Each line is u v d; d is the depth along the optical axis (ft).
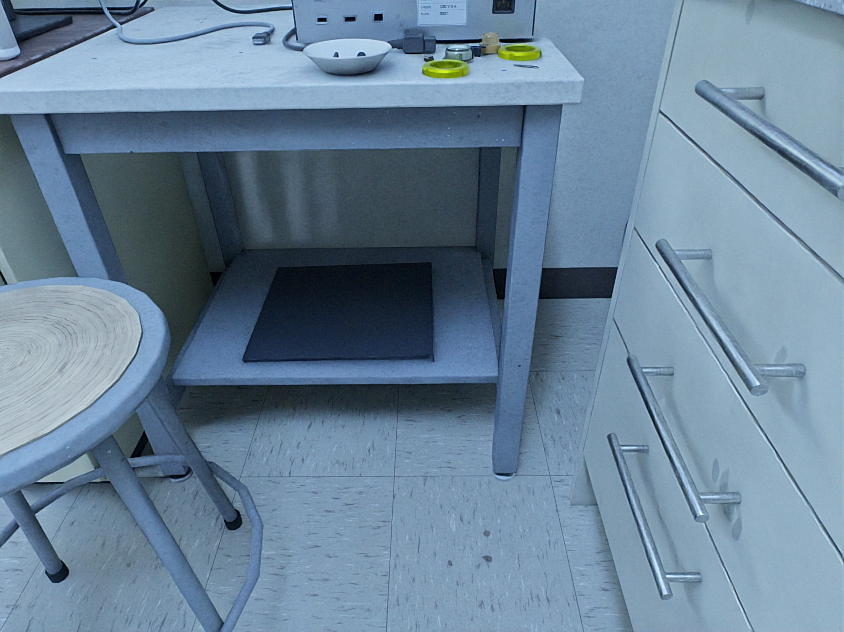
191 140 2.437
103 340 2.012
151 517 2.045
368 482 3.697
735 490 1.616
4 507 3.600
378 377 3.538
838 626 1.212
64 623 3.014
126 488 1.947
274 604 3.072
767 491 1.463
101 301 2.208
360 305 4.063
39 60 2.731
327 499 3.599
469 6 2.635
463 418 4.130
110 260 2.831
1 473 1.562
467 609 3.030
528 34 2.700
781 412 1.401
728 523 1.656
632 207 2.405
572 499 3.489
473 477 3.712
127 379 1.855
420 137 2.419
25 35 3.017
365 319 3.926
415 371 3.565
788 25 1.359
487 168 4.312
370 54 2.422
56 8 3.798
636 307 2.370
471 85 2.208
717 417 1.713
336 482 3.702
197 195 4.758
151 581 3.190
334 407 4.245
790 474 1.381
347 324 3.889
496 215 4.540
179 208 4.410
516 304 2.875
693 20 1.840
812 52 1.275
